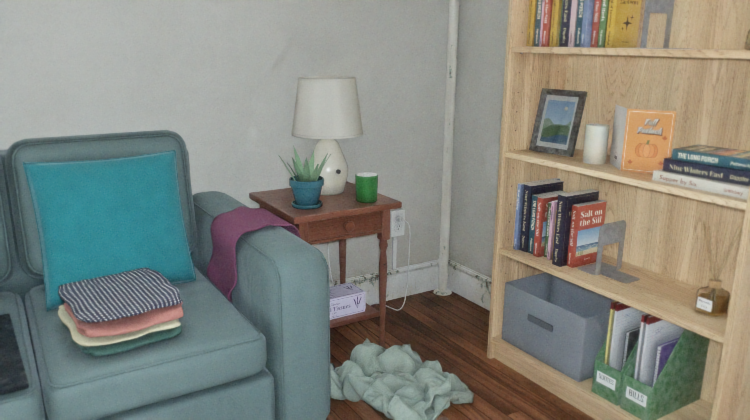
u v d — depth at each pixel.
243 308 1.750
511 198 2.213
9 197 1.800
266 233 1.732
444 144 2.777
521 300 2.188
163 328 1.476
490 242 2.727
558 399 2.084
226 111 2.295
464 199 2.839
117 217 1.725
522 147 2.186
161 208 1.797
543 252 2.147
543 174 2.270
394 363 2.128
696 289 1.874
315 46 2.419
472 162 2.760
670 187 1.640
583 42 1.857
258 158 2.400
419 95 2.722
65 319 1.503
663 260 1.984
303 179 2.118
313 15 2.386
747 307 1.554
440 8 2.678
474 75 2.677
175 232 1.816
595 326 1.991
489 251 2.740
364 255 2.761
